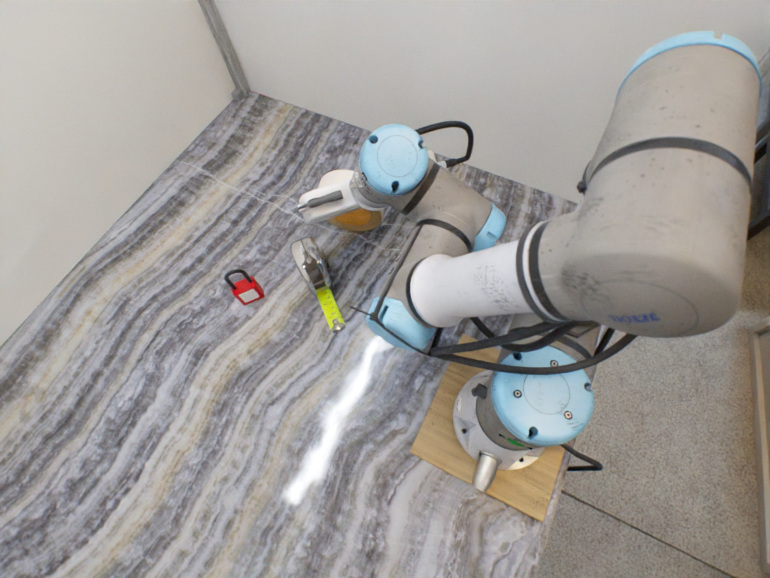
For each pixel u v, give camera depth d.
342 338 0.602
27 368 0.595
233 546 0.485
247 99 0.850
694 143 0.177
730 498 1.139
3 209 0.544
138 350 0.603
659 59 0.219
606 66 0.489
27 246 0.592
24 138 0.534
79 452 0.539
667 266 0.154
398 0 0.542
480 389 0.399
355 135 0.791
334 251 0.672
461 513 0.494
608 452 1.208
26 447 0.543
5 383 0.585
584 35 0.471
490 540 0.480
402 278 0.339
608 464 1.193
